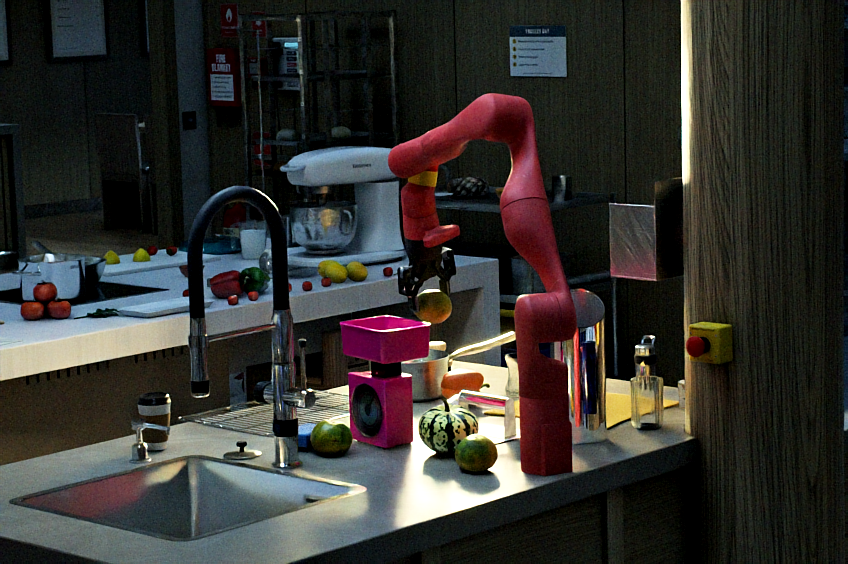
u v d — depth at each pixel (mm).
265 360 6746
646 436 4211
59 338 5441
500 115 4027
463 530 3685
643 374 4726
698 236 4128
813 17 4010
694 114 4105
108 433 5943
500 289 8550
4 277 6592
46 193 16677
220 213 10261
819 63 4030
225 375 6255
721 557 4175
